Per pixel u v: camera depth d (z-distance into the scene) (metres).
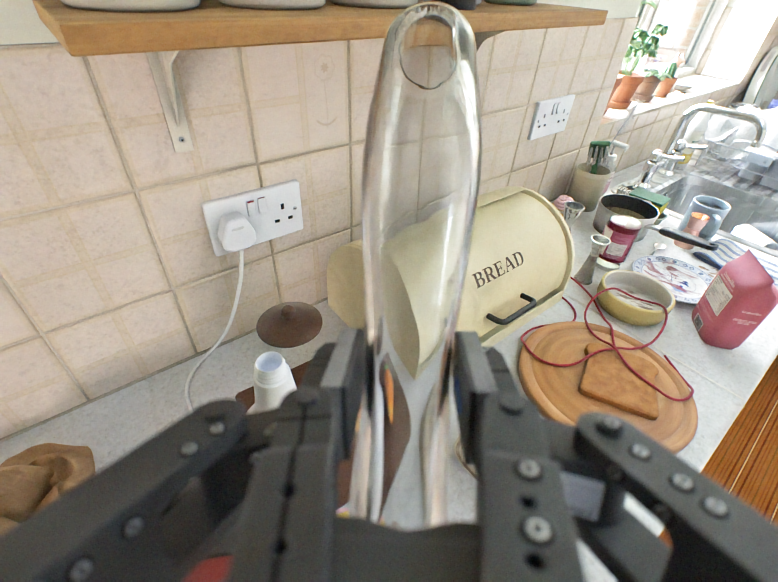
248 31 0.306
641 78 1.222
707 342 0.745
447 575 0.054
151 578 0.070
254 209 0.586
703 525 0.060
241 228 0.566
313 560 0.050
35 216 0.438
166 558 0.072
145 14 0.294
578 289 0.861
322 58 0.544
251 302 0.687
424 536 0.061
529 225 0.722
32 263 0.459
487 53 0.728
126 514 0.064
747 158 1.331
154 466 0.072
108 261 0.509
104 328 0.551
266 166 0.575
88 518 0.062
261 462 0.066
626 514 0.085
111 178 0.464
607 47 0.959
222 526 0.084
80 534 0.059
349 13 0.368
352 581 0.054
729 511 0.063
